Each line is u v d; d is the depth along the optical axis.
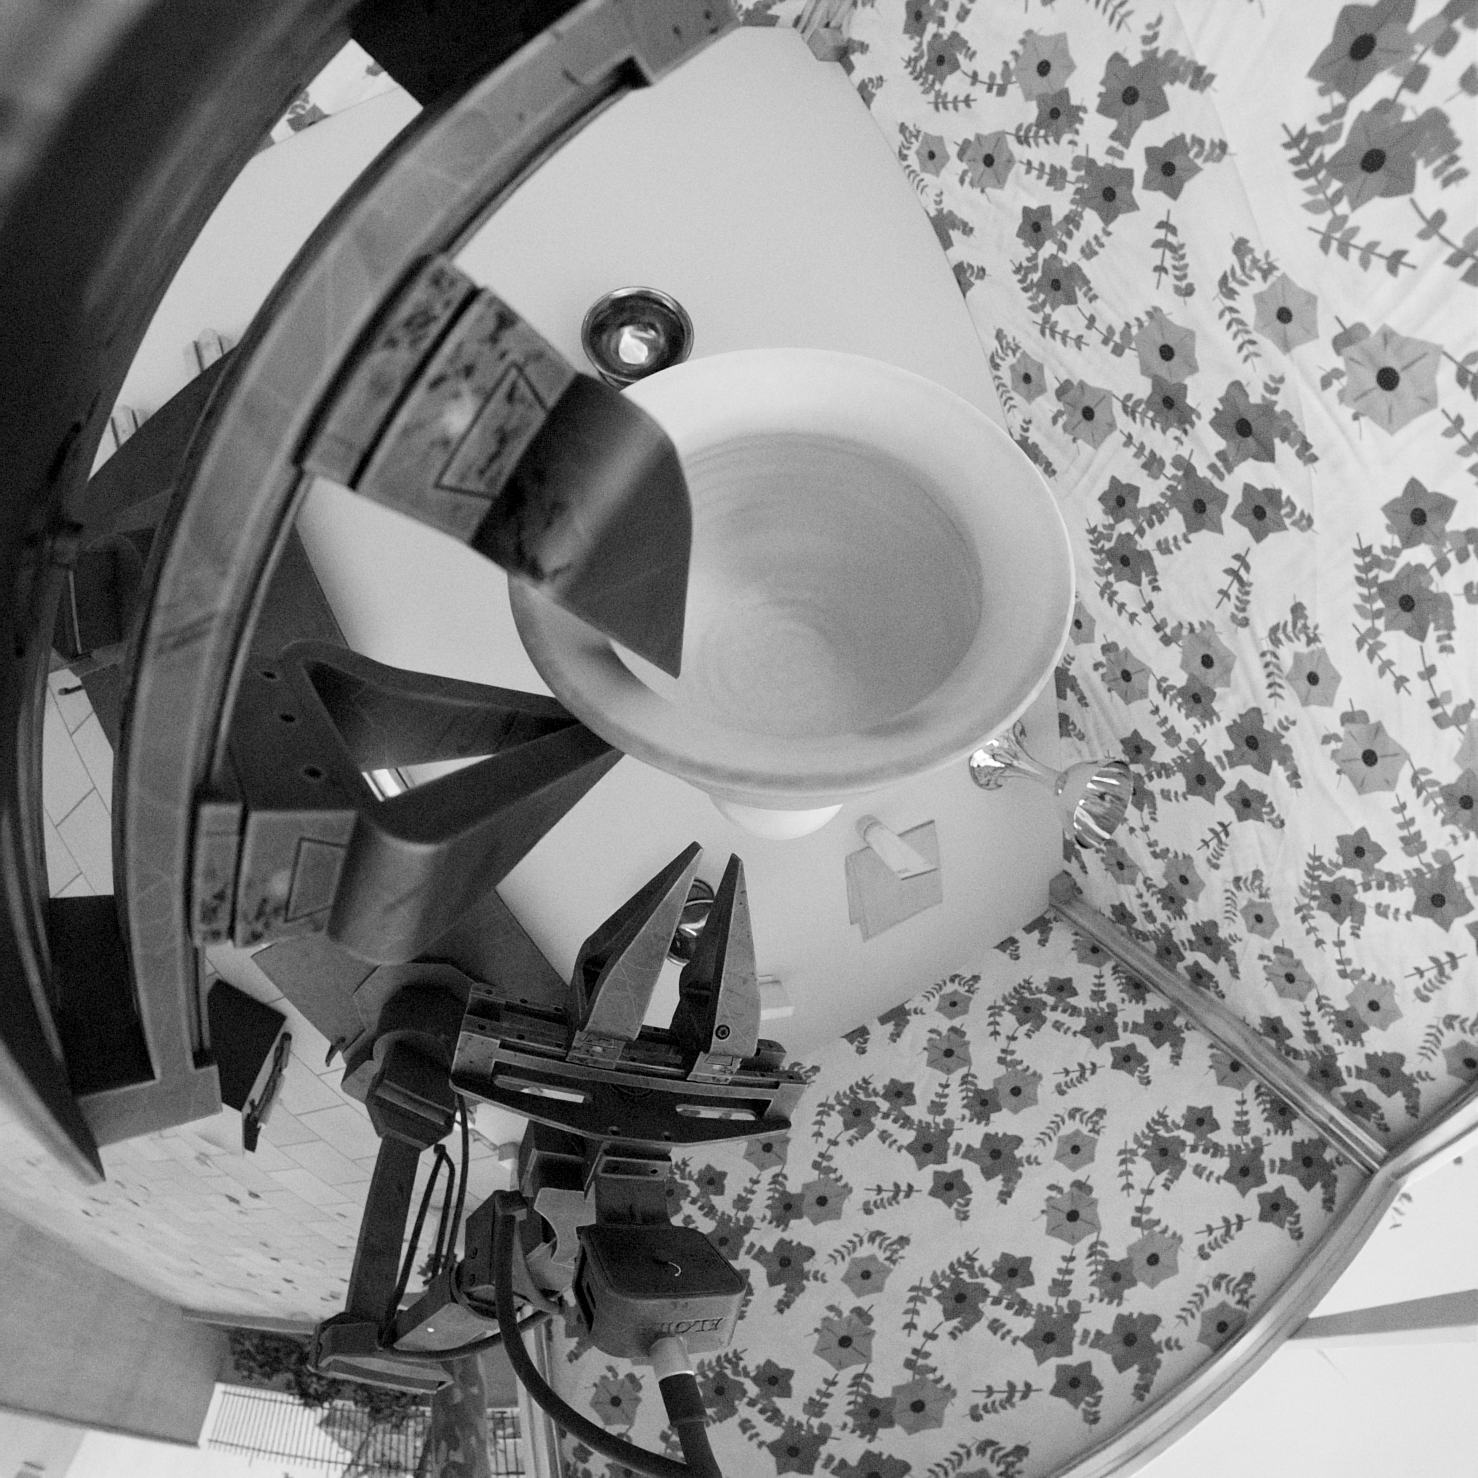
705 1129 0.183
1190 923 0.568
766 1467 0.255
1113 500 0.457
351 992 0.525
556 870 0.593
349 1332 0.166
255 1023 1.234
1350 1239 0.170
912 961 0.818
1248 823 0.432
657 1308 0.096
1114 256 0.266
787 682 0.174
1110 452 0.425
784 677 0.175
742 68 0.281
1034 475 0.099
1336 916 0.317
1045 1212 0.450
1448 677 0.158
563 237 0.353
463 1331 0.181
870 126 0.344
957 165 0.320
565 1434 0.312
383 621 0.450
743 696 0.173
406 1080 0.443
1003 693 0.089
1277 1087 0.385
